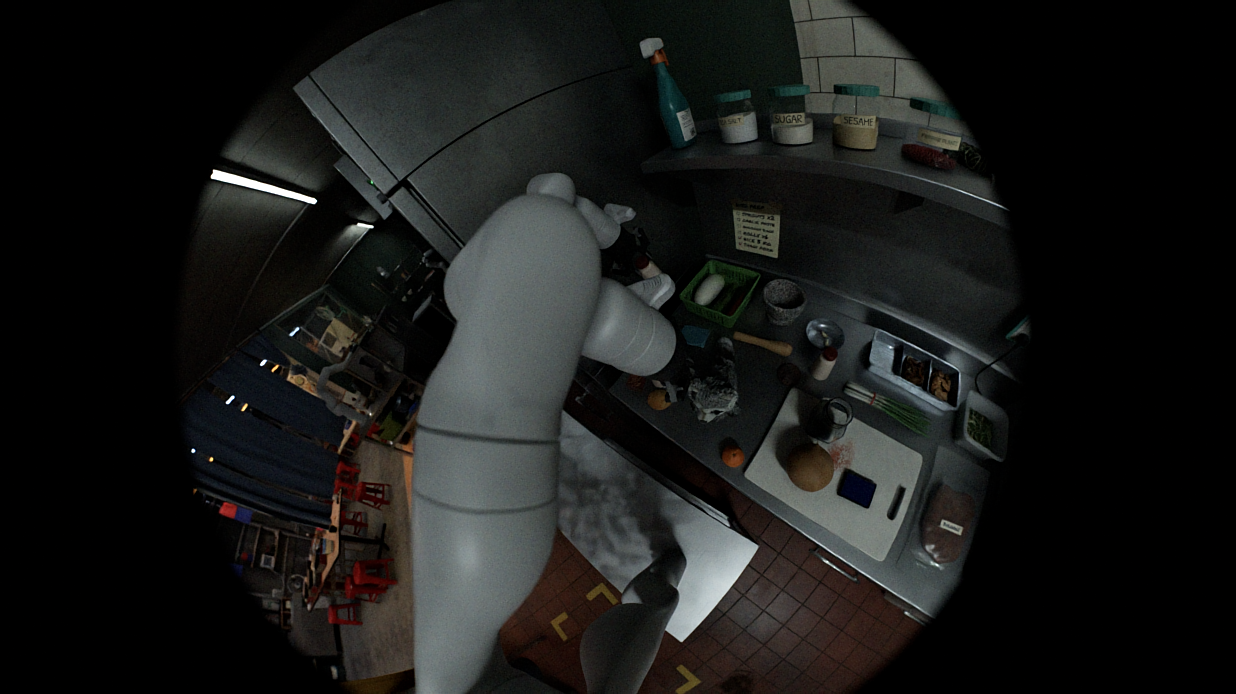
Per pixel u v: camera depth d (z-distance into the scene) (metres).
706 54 0.285
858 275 0.448
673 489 1.137
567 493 0.803
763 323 0.694
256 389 0.849
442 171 0.321
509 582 0.061
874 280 0.412
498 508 0.067
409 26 0.122
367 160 0.225
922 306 0.314
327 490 1.008
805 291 0.571
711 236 0.796
